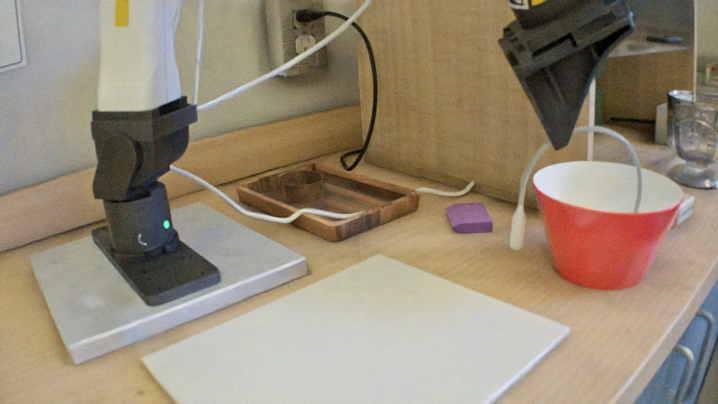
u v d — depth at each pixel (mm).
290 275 477
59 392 330
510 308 399
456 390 316
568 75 381
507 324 379
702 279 414
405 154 743
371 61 698
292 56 757
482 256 501
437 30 636
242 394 325
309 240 562
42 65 573
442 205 632
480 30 587
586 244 403
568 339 363
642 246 389
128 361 370
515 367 331
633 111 887
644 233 380
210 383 336
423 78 678
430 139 699
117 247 468
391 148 762
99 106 417
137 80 406
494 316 391
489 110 612
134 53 402
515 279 454
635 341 348
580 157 535
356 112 887
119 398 328
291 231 588
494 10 564
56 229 614
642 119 848
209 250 509
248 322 406
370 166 798
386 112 749
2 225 564
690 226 520
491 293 436
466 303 412
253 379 339
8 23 526
